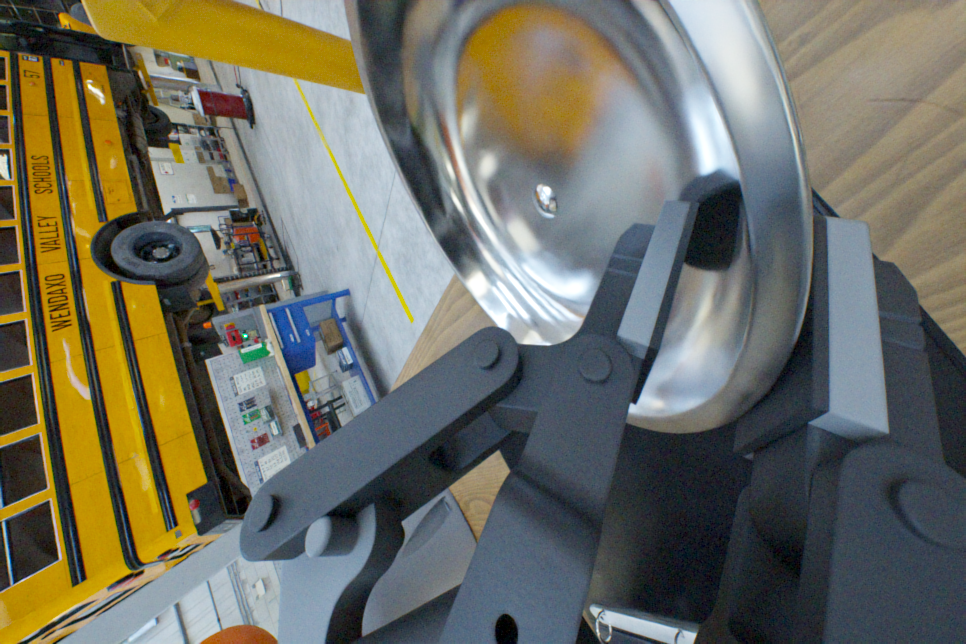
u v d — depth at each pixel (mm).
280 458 2694
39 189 3553
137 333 3494
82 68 4562
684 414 64
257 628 343
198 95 4188
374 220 2227
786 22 102
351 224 2624
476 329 298
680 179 57
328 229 3206
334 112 2264
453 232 152
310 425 2915
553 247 112
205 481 3239
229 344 3532
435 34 81
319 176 2961
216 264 9184
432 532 441
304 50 463
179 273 4108
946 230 89
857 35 91
